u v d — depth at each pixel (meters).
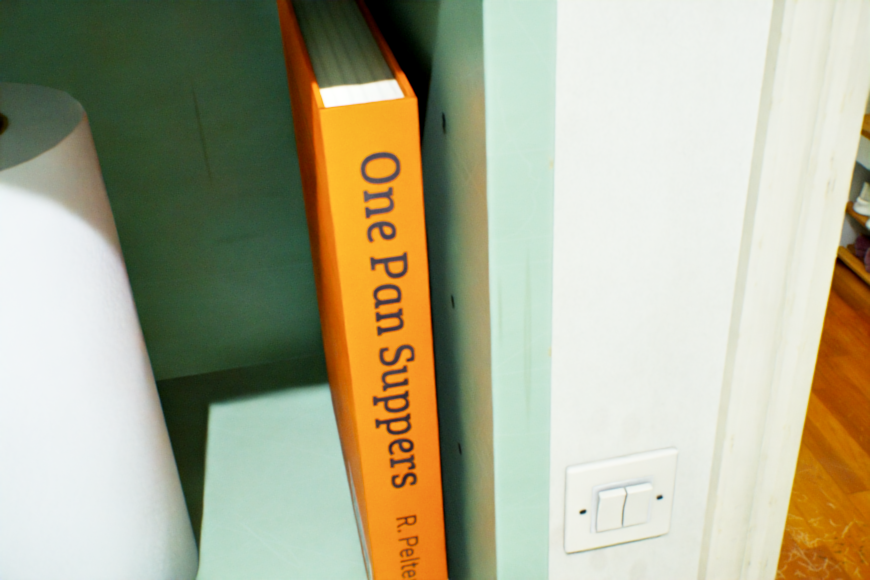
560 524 0.768
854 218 3.215
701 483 0.776
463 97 0.269
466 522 0.385
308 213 0.478
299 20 0.363
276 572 0.472
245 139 0.534
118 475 0.398
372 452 0.354
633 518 0.762
